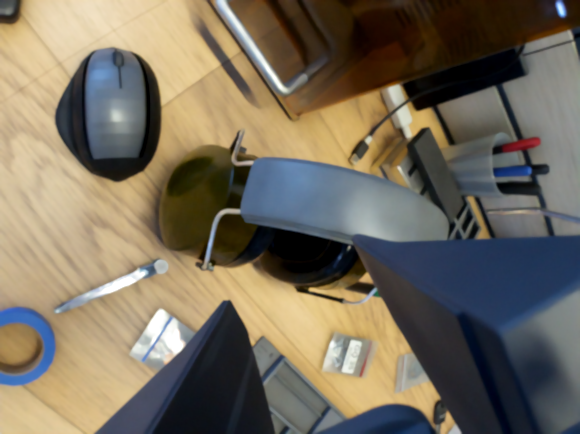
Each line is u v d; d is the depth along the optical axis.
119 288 0.289
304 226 0.173
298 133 0.384
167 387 0.068
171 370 0.076
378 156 0.446
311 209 0.172
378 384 0.447
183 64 0.319
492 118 0.450
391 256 0.078
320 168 0.176
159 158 0.308
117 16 0.286
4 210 0.244
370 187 0.173
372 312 0.439
